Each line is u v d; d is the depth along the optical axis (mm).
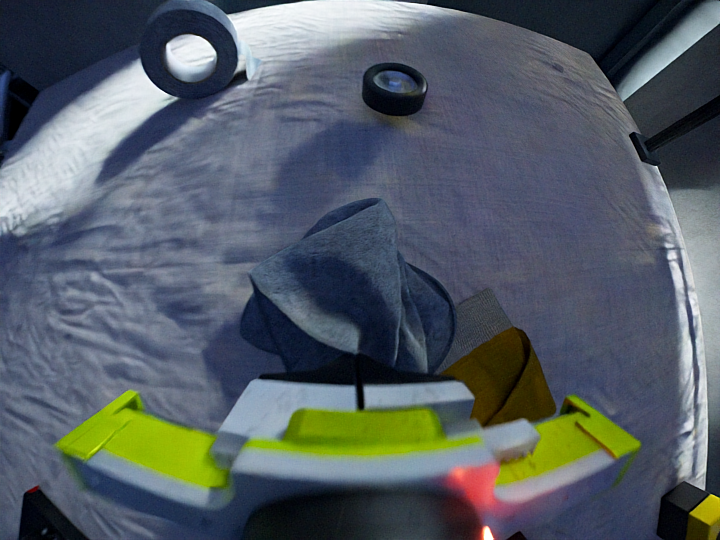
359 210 167
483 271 181
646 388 155
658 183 218
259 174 194
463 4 459
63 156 207
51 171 202
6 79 453
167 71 164
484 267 181
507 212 192
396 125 208
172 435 50
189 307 171
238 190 191
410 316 157
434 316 158
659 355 163
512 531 129
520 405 141
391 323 135
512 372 149
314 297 151
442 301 157
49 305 163
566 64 265
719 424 358
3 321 154
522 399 141
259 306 152
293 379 81
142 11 285
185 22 128
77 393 146
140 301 170
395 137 204
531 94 232
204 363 162
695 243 522
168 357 161
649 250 191
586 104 241
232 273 177
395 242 147
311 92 216
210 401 156
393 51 237
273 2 356
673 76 341
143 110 218
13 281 166
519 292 178
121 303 168
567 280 181
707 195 454
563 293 178
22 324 155
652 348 165
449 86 224
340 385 79
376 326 144
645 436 142
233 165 197
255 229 184
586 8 360
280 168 196
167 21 119
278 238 183
